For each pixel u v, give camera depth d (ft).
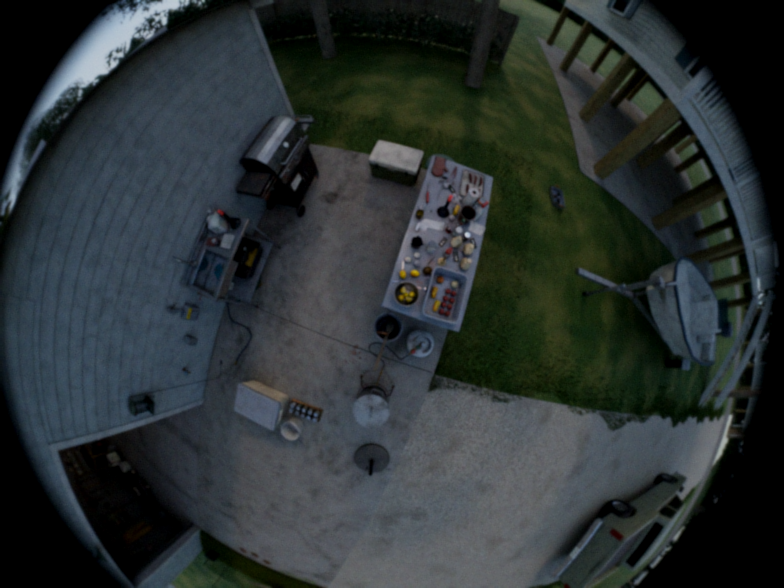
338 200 9.792
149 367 4.951
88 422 1.991
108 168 2.162
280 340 8.808
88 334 2.507
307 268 9.288
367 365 8.655
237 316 8.965
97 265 2.669
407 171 8.719
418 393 8.461
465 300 6.607
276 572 6.029
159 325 5.326
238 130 5.917
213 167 5.732
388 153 8.757
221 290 6.541
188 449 7.735
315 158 10.232
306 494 7.601
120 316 3.668
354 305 9.034
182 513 6.627
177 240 5.404
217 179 6.134
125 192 2.962
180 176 4.595
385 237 9.483
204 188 5.752
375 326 8.125
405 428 8.220
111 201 2.619
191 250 6.150
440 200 7.142
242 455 7.870
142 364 4.620
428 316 6.116
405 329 8.875
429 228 6.975
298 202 9.033
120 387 3.599
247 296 8.312
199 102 3.792
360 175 10.009
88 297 2.487
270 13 9.858
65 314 1.729
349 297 9.085
